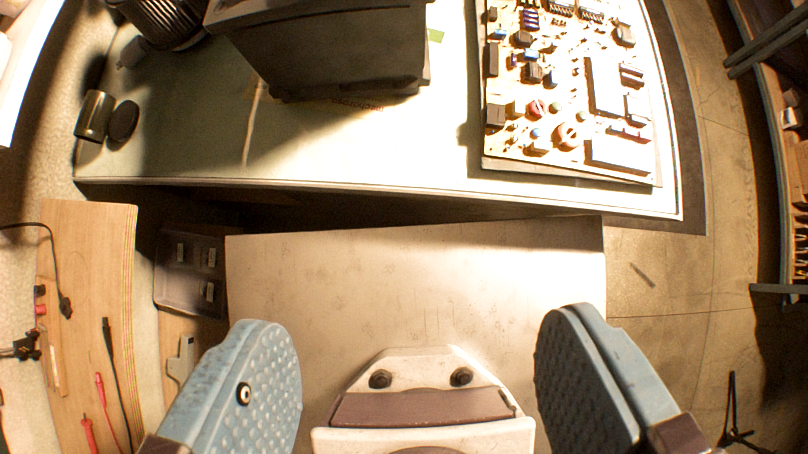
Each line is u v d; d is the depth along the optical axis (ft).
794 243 2.629
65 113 1.194
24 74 0.484
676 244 3.633
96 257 1.048
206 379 0.197
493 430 0.859
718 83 3.793
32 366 0.955
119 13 1.382
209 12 0.714
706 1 3.952
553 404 0.255
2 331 0.793
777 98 2.868
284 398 0.275
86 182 1.378
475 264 1.468
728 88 3.776
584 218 1.461
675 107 3.790
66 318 1.035
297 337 1.475
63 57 1.065
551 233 1.463
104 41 1.343
